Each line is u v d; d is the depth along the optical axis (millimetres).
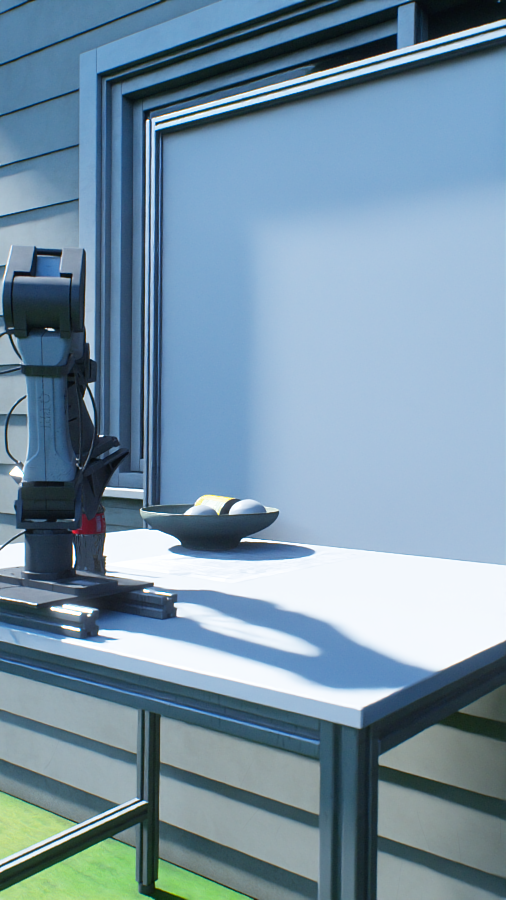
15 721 2680
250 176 1985
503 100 1634
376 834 824
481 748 1759
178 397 2122
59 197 2528
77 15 2473
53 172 2547
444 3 1878
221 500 1823
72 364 1133
